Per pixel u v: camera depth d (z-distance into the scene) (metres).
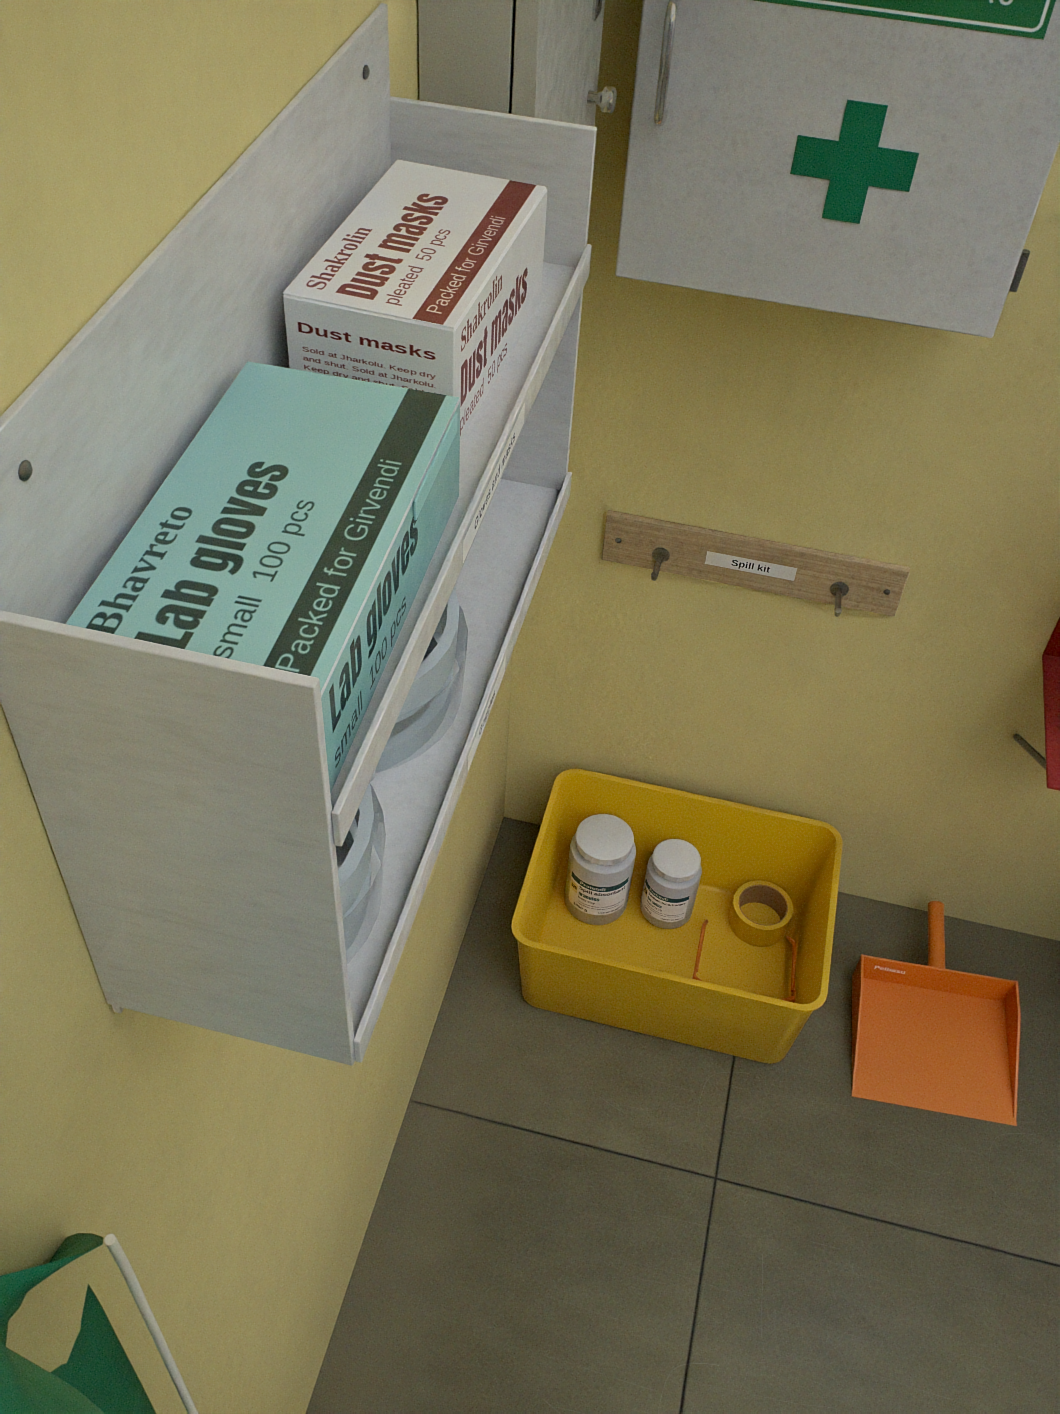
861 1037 2.020
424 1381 1.662
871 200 1.232
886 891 2.181
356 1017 0.756
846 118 1.185
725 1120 1.921
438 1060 1.965
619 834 2.051
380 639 0.646
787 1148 1.896
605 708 2.035
